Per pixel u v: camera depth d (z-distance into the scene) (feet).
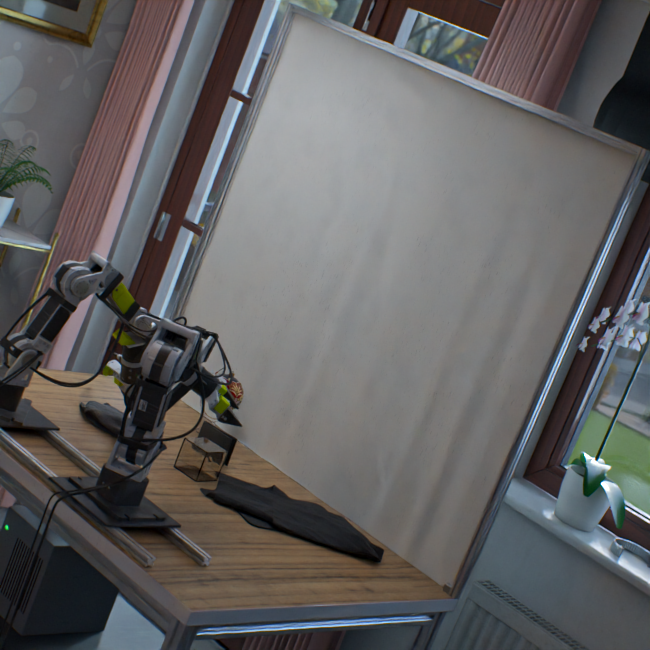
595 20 12.601
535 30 12.530
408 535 11.830
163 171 16.254
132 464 11.494
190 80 16.001
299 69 13.080
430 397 11.824
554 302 11.182
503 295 11.478
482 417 11.500
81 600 12.506
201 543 10.499
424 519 11.746
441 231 11.926
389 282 12.207
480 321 11.601
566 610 12.222
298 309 12.826
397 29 14.420
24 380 11.229
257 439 12.974
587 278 10.947
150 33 15.652
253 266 13.216
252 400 13.053
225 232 13.479
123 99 15.821
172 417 13.023
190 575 9.888
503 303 11.468
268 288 13.069
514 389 11.329
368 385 12.239
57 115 16.254
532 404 11.131
